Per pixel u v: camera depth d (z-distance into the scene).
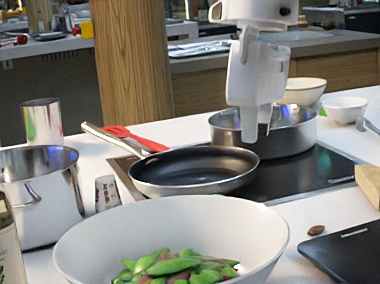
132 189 1.091
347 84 3.113
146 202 0.765
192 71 2.847
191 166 1.146
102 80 2.575
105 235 0.730
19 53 4.371
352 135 1.296
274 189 1.021
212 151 1.148
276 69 0.806
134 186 1.106
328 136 1.307
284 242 0.613
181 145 1.340
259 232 0.701
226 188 0.965
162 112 2.592
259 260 0.681
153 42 2.511
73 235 0.694
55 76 4.765
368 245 0.747
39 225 0.864
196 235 0.754
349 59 3.085
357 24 5.456
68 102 4.841
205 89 2.885
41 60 4.704
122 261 0.701
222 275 0.653
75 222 0.911
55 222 0.878
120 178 1.158
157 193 0.973
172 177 1.119
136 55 2.488
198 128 1.483
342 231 0.797
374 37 3.074
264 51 0.703
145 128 1.535
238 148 1.119
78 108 4.876
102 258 0.712
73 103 4.855
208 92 2.893
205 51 3.021
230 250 0.728
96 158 1.316
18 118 4.746
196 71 2.853
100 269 0.701
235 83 0.688
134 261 0.699
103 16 2.468
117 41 2.474
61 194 0.882
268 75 0.741
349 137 1.283
